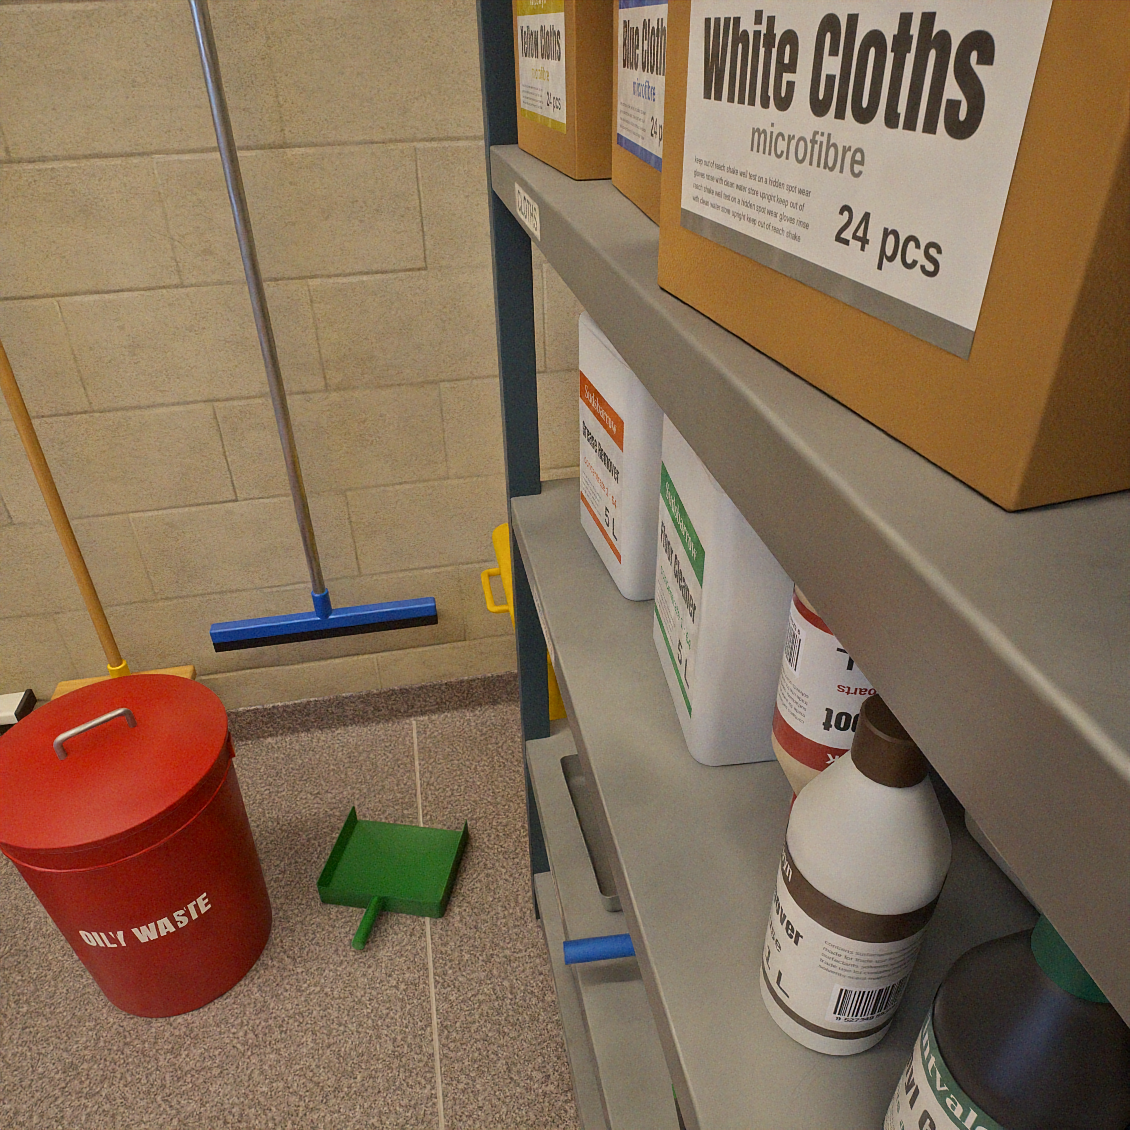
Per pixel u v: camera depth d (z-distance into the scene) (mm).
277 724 1909
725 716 639
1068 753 143
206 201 1331
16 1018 1380
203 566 1670
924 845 395
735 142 286
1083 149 161
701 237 323
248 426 1539
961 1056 332
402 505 1686
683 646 670
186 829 1212
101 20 1180
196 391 1486
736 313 307
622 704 733
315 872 1623
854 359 244
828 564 224
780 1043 486
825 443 234
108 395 1459
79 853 1125
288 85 1270
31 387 1426
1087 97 158
